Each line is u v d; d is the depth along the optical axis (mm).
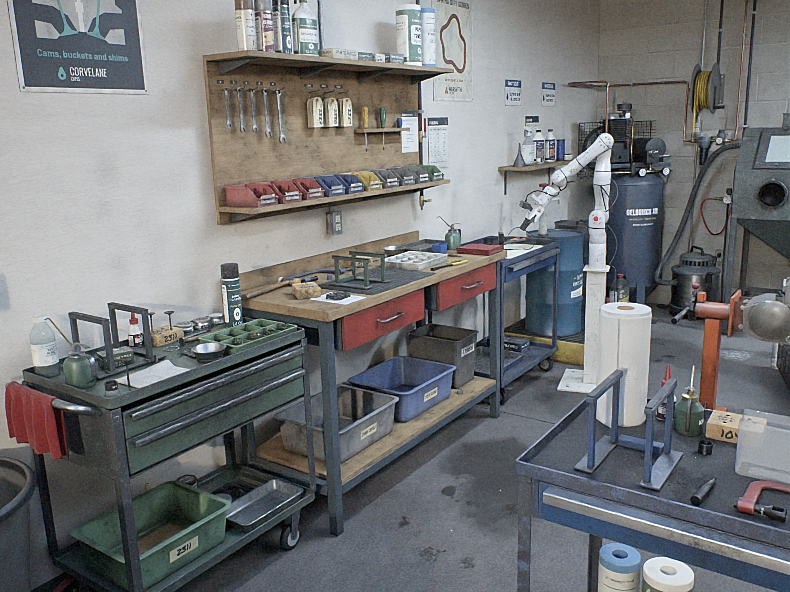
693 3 5395
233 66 2592
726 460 1541
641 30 5647
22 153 2131
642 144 5472
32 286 2200
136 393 1962
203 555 2309
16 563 1797
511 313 5048
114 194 2395
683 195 5717
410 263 3169
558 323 4667
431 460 3329
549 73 5137
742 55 5231
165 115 2526
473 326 4600
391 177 3365
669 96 5627
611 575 1847
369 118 3405
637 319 1663
